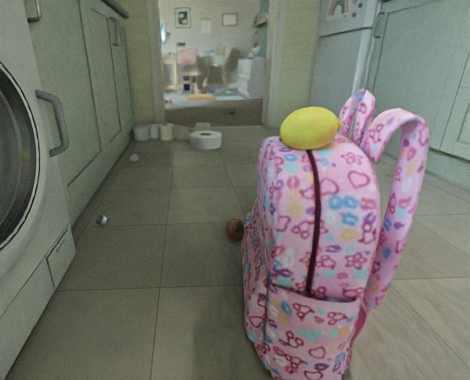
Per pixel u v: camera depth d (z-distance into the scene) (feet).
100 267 2.631
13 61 1.629
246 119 9.243
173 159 5.574
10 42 1.807
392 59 4.926
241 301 2.201
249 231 2.130
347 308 1.335
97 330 2.001
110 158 5.058
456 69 3.752
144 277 2.487
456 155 3.794
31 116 1.839
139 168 5.148
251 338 1.729
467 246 2.741
